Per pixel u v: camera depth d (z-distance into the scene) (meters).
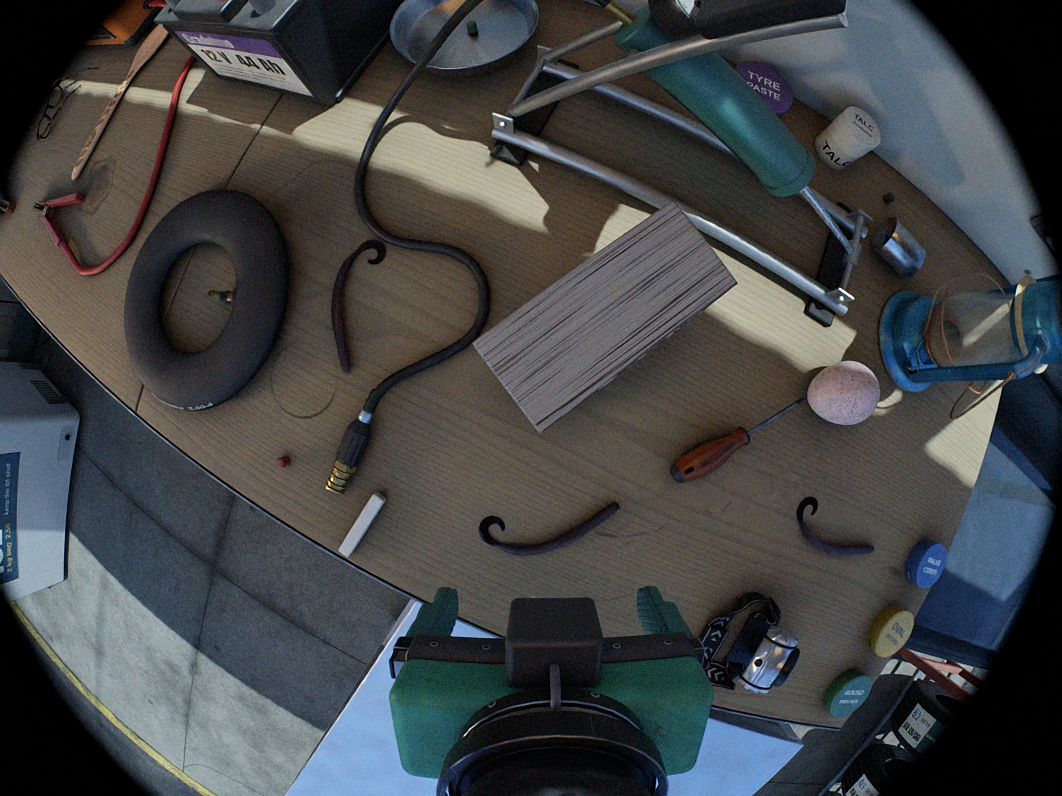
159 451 1.376
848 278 0.373
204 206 0.410
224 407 0.438
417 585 0.429
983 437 0.400
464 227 0.428
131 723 1.402
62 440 1.273
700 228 0.404
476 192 0.428
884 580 0.407
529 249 0.425
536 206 0.425
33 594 1.432
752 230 0.416
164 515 1.376
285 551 1.353
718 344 0.418
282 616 1.355
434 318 0.429
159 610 1.380
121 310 0.446
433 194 0.429
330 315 0.433
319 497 0.433
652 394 0.420
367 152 0.420
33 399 1.168
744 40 0.179
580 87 0.296
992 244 0.371
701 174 0.419
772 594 0.414
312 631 1.350
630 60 0.246
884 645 0.384
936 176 0.361
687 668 0.148
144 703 1.393
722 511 0.417
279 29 0.292
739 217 0.417
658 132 0.420
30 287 0.458
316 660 1.349
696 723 0.132
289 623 1.353
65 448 1.299
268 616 1.357
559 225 0.424
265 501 0.436
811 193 0.332
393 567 0.430
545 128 0.425
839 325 0.412
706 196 0.418
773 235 0.415
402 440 0.430
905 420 0.408
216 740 1.374
